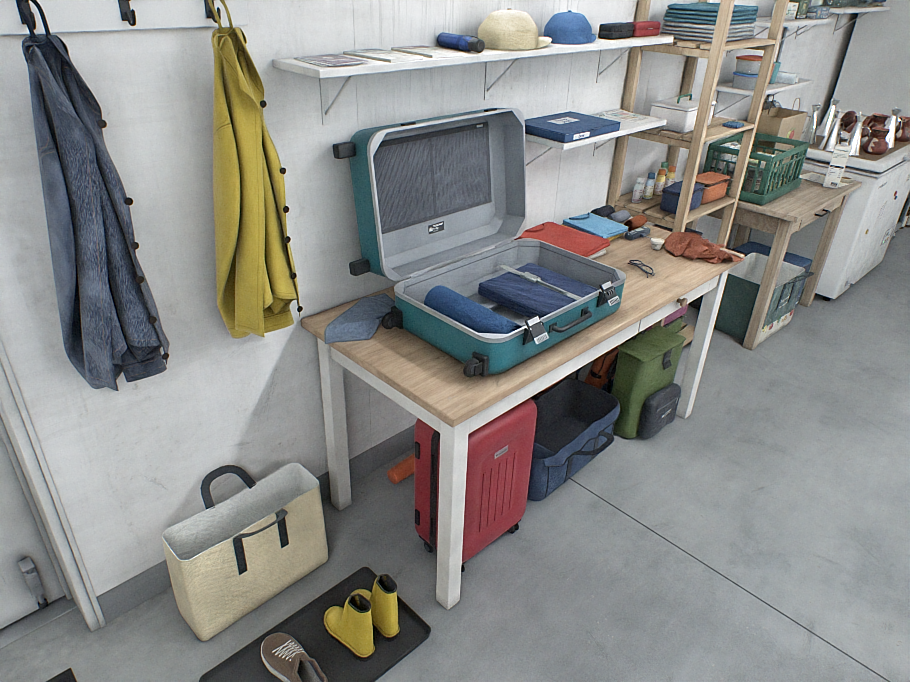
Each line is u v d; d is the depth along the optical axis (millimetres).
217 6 1490
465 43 1865
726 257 2458
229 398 1956
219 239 1628
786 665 1907
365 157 1796
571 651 1925
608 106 2736
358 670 1850
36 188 1395
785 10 2672
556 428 2832
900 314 3895
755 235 4156
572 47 2104
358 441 2442
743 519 2407
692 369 2811
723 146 3208
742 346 3500
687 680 1858
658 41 2430
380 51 1776
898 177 3878
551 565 2197
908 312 3921
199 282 1743
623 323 2052
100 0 1329
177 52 1487
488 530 2129
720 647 1951
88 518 1781
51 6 1277
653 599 2092
